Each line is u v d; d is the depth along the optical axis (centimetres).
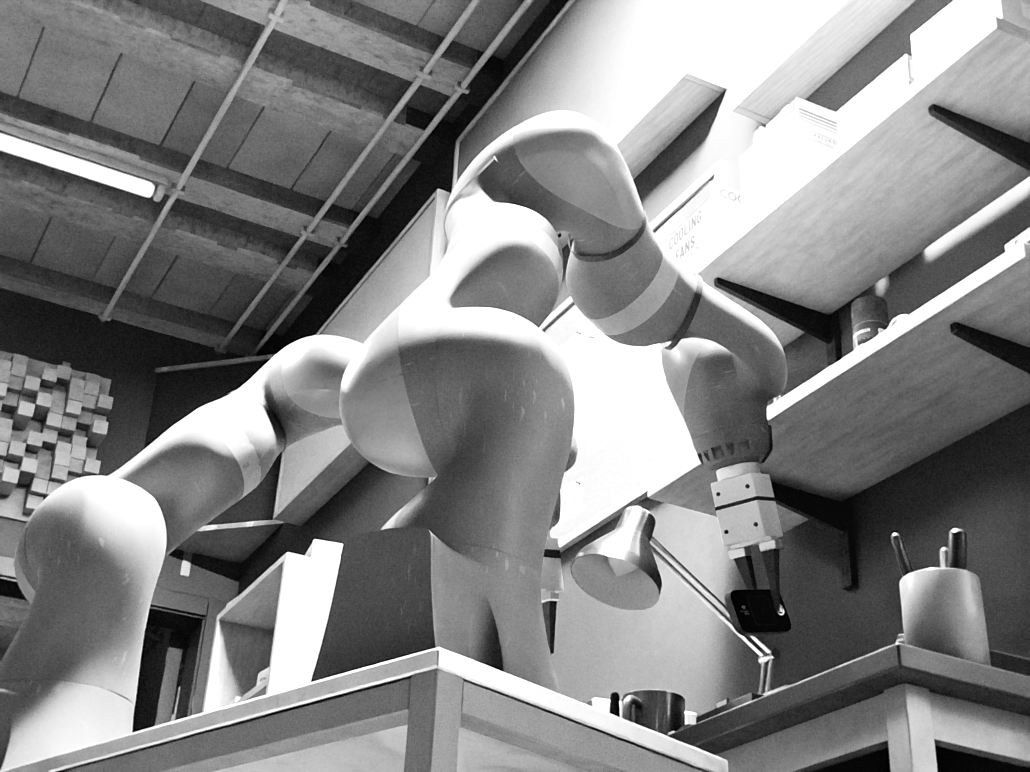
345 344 216.1
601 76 344.2
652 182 328.0
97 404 532.7
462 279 160.9
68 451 523.3
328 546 397.6
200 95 457.6
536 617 138.6
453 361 146.5
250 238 521.8
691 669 264.0
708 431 199.9
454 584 133.4
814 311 250.8
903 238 231.9
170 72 449.2
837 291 245.6
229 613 422.8
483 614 134.1
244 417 207.8
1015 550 202.3
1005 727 146.1
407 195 485.0
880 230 230.3
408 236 441.7
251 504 521.2
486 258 162.9
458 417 145.6
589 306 192.2
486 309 152.0
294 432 220.7
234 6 412.8
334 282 532.3
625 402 309.6
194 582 535.5
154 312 560.2
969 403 206.1
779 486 231.1
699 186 304.4
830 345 249.9
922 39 209.7
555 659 310.3
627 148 326.9
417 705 113.5
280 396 217.6
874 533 229.0
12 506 515.5
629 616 287.8
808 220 228.9
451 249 167.2
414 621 128.2
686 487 234.2
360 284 471.1
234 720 128.9
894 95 218.7
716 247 239.7
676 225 257.4
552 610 233.9
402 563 131.4
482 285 161.4
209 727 131.1
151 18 425.2
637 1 337.2
